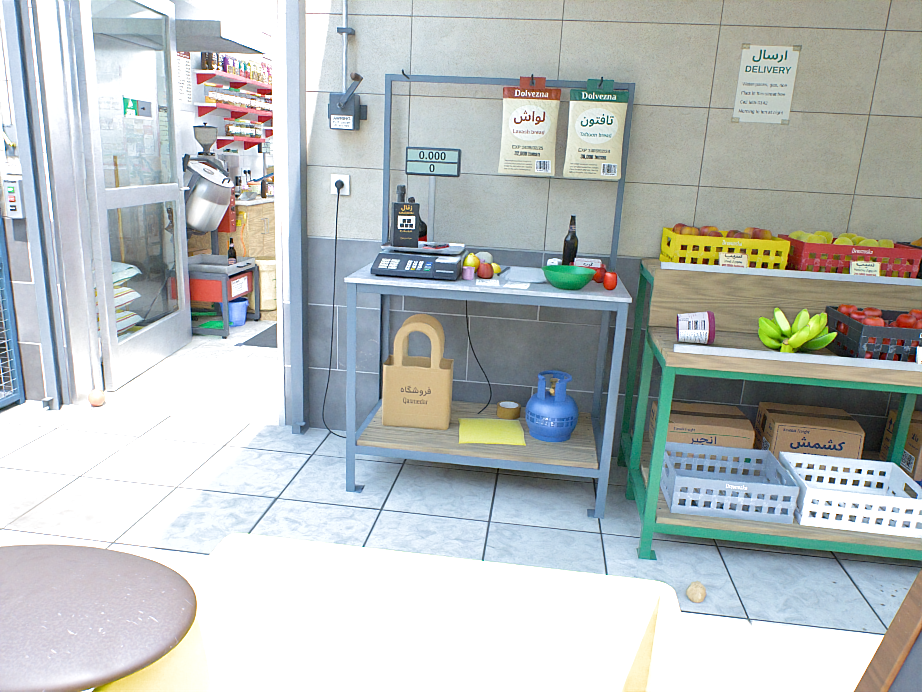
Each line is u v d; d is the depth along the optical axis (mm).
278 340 3179
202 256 5138
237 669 678
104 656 458
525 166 2731
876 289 2387
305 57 2834
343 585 646
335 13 2783
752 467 2548
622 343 2394
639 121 2741
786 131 2681
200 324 5077
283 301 3133
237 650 674
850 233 2642
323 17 2792
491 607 631
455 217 2933
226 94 5711
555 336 3011
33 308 3307
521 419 2922
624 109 2633
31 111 3046
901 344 2096
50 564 532
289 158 2873
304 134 2896
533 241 2917
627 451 2853
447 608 638
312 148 2935
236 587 660
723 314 2477
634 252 2874
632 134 2757
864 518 2326
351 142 2908
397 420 2766
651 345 2437
